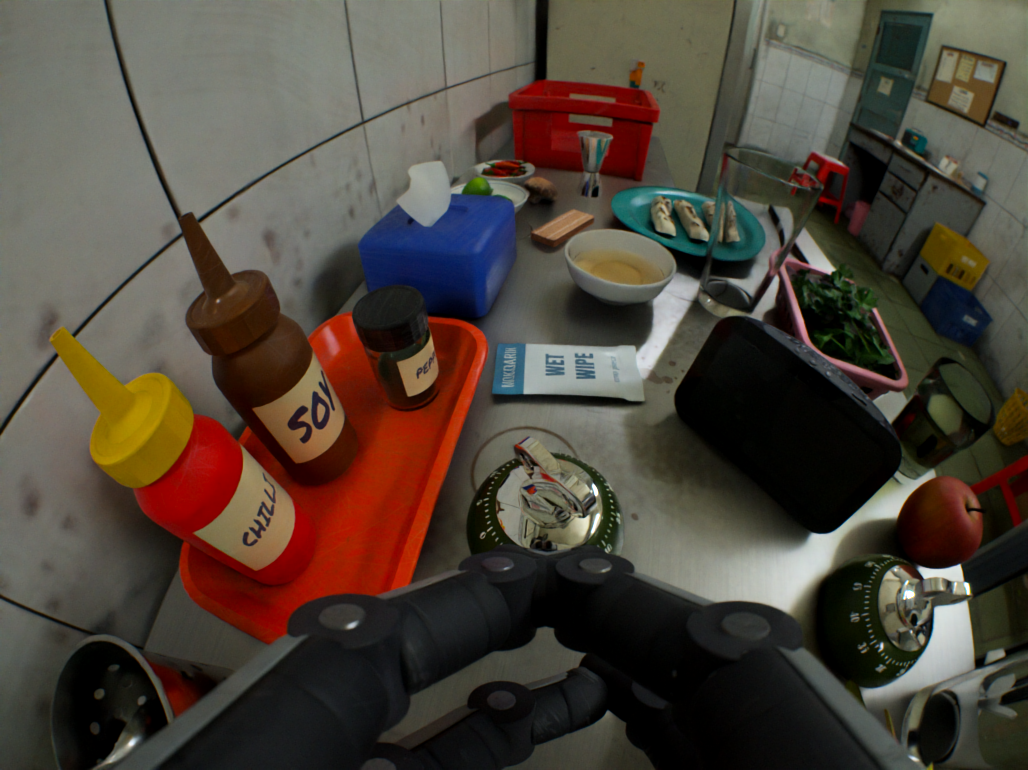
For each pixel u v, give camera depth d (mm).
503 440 261
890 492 226
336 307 393
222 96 176
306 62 235
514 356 301
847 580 171
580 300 358
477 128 671
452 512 228
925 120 1530
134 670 113
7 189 66
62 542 123
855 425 180
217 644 164
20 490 98
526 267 393
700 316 349
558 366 291
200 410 237
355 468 242
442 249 291
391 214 331
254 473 155
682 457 253
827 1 1844
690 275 394
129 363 171
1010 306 1100
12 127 55
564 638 70
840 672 149
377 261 310
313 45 232
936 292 1451
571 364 293
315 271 345
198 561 177
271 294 154
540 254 411
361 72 308
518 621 70
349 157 343
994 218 1130
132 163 135
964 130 1185
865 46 1936
